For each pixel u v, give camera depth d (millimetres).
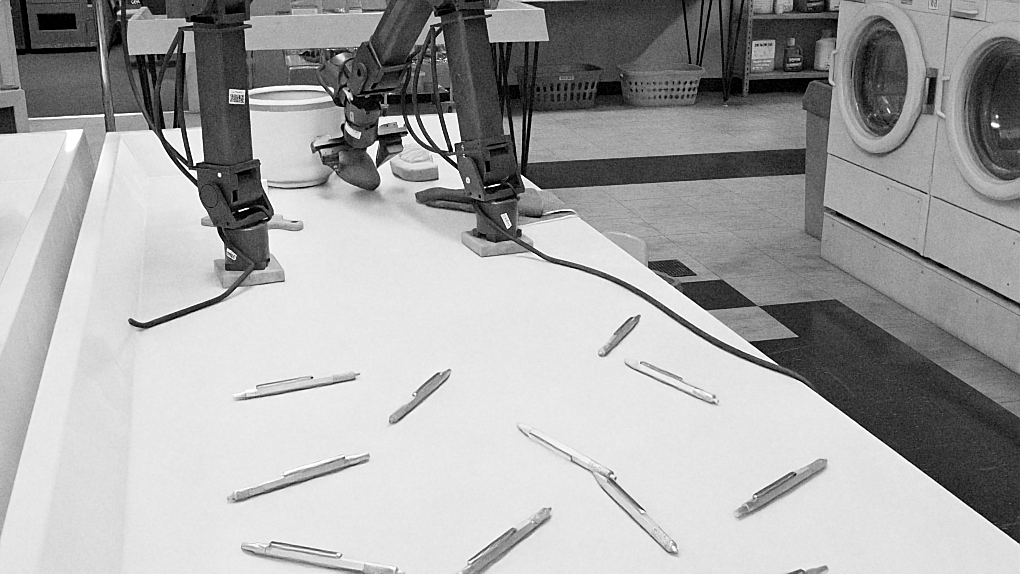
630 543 881
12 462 1000
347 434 1067
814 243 4610
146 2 9012
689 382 1182
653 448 1037
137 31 4574
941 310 3654
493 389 1166
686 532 897
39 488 803
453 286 1485
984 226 3389
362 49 1754
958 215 3512
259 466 1005
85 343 1094
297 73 7730
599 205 5207
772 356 3444
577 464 1008
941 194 3585
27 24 11091
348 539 888
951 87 3416
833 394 3171
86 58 10601
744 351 1264
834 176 4250
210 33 1403
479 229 1632
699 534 893
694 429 1075
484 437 1060
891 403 3111
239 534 894
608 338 1304
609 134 6851
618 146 6503
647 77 7742
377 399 1143
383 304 1418
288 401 1138
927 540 881
